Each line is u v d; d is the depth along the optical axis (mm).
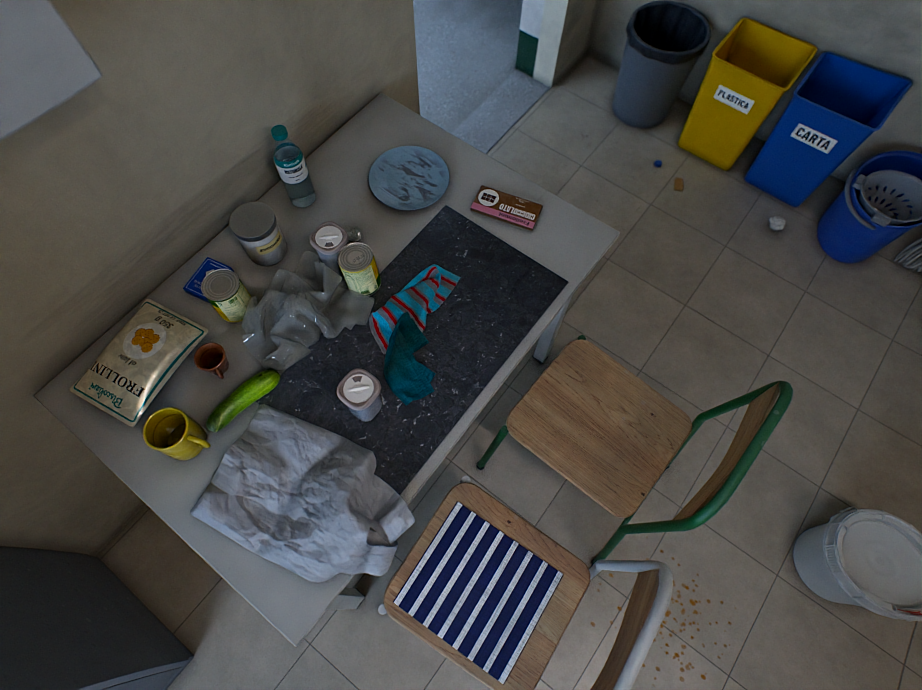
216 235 1379
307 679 1608
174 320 1211
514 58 2677
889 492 1838
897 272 2190
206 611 1680
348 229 1334
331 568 1008
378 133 1496
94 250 1123
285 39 1211
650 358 2032
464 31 2754
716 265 2199
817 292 2151
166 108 1075
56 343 1176
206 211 1308
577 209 1396
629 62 2263
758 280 2172
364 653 1636
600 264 2199
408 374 1195
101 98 965
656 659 1634
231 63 1135
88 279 1151
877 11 1926
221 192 1313
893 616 1480
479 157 1464
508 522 1355
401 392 1180
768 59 2183
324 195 1409
